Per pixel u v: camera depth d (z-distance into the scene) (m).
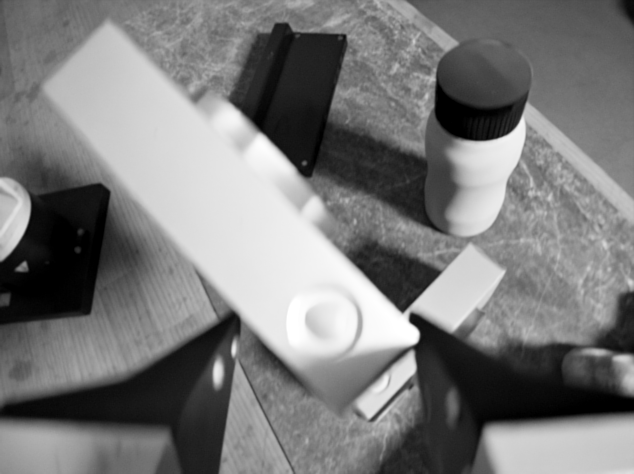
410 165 0.397
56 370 0.379
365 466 0.299
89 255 0.407
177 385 0.085
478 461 0.069
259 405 0.334
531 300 0.326
